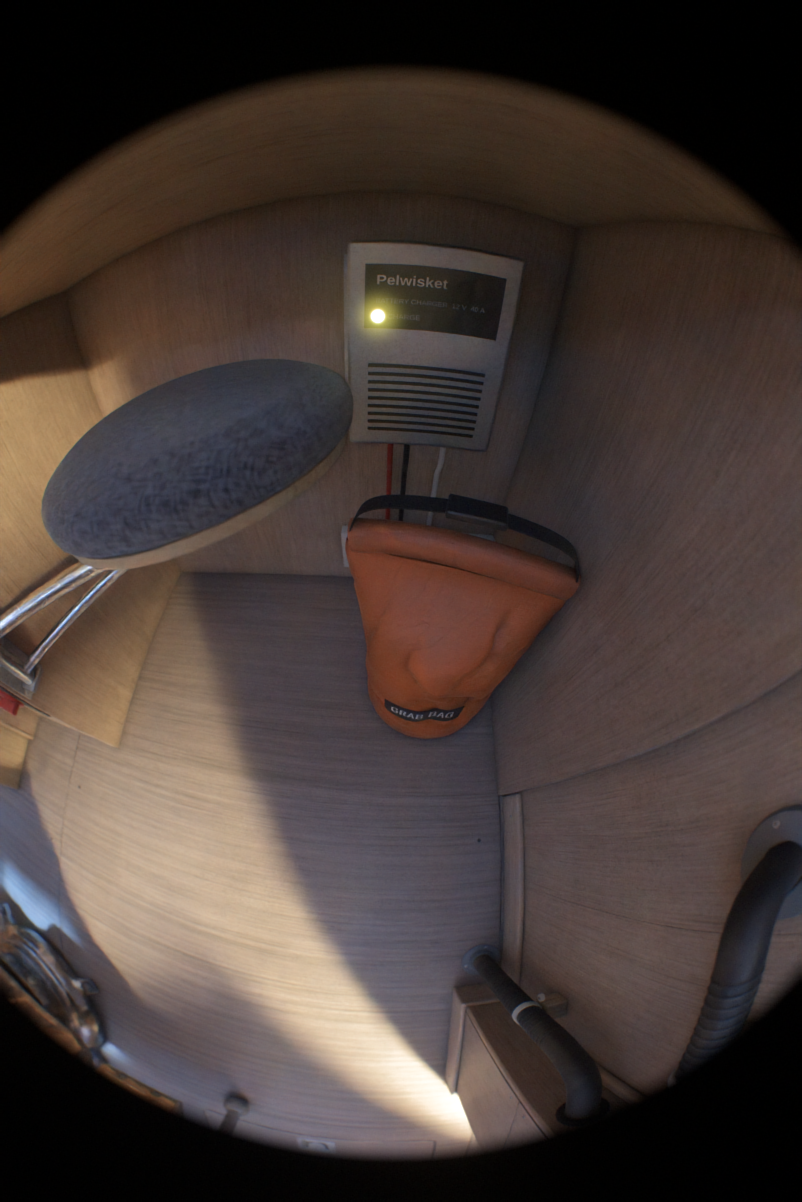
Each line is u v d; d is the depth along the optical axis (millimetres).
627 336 184
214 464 157
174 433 164
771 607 100
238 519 190
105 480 142
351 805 499
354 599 740
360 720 588
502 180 105
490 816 494
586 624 312
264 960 315
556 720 356
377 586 377
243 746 541
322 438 201
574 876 264
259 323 317
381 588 376
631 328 174
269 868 421
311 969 317
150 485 145
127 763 484
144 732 527
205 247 199
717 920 75
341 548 699
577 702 315
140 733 524
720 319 81
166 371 349
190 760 512
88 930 241
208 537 185
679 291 101
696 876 115
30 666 263
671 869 142
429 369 321
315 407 198
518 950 301
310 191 150
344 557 688
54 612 352
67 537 140
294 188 135
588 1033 97
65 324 198
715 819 122
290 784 511
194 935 317
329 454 230
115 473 143
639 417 203
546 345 333
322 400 205
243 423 170
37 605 227
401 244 194
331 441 212
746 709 122
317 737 564
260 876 410
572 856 282
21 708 428
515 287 224
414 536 325
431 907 400
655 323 144
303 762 536
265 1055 169
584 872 250
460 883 425
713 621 147
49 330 174
